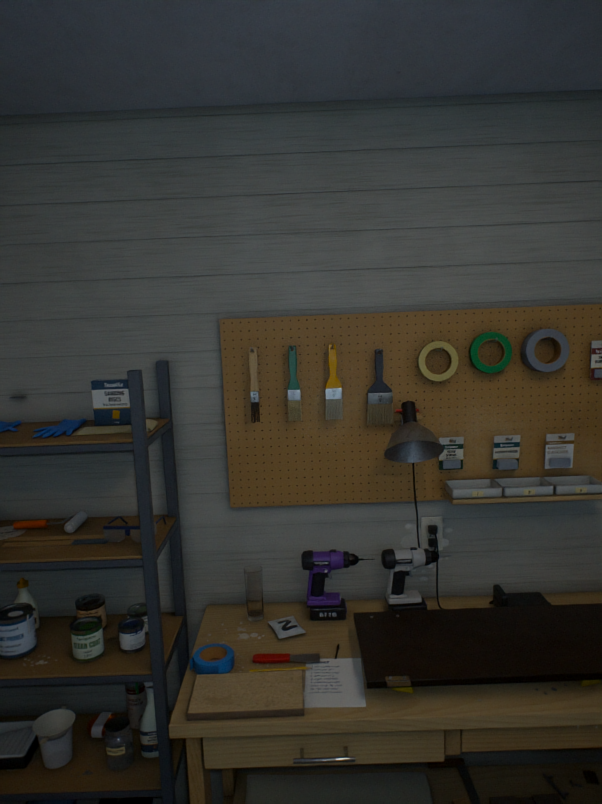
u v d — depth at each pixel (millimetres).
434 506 1974
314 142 1803
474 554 2001
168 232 1844
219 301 1876
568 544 1991
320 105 1786
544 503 1971
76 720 2053
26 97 1662
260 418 1908
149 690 1840
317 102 1785
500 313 1854
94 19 1247
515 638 1623
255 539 1996
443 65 1555
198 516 1983
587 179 1815
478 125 1794
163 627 1931
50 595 2028
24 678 1697
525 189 1822
